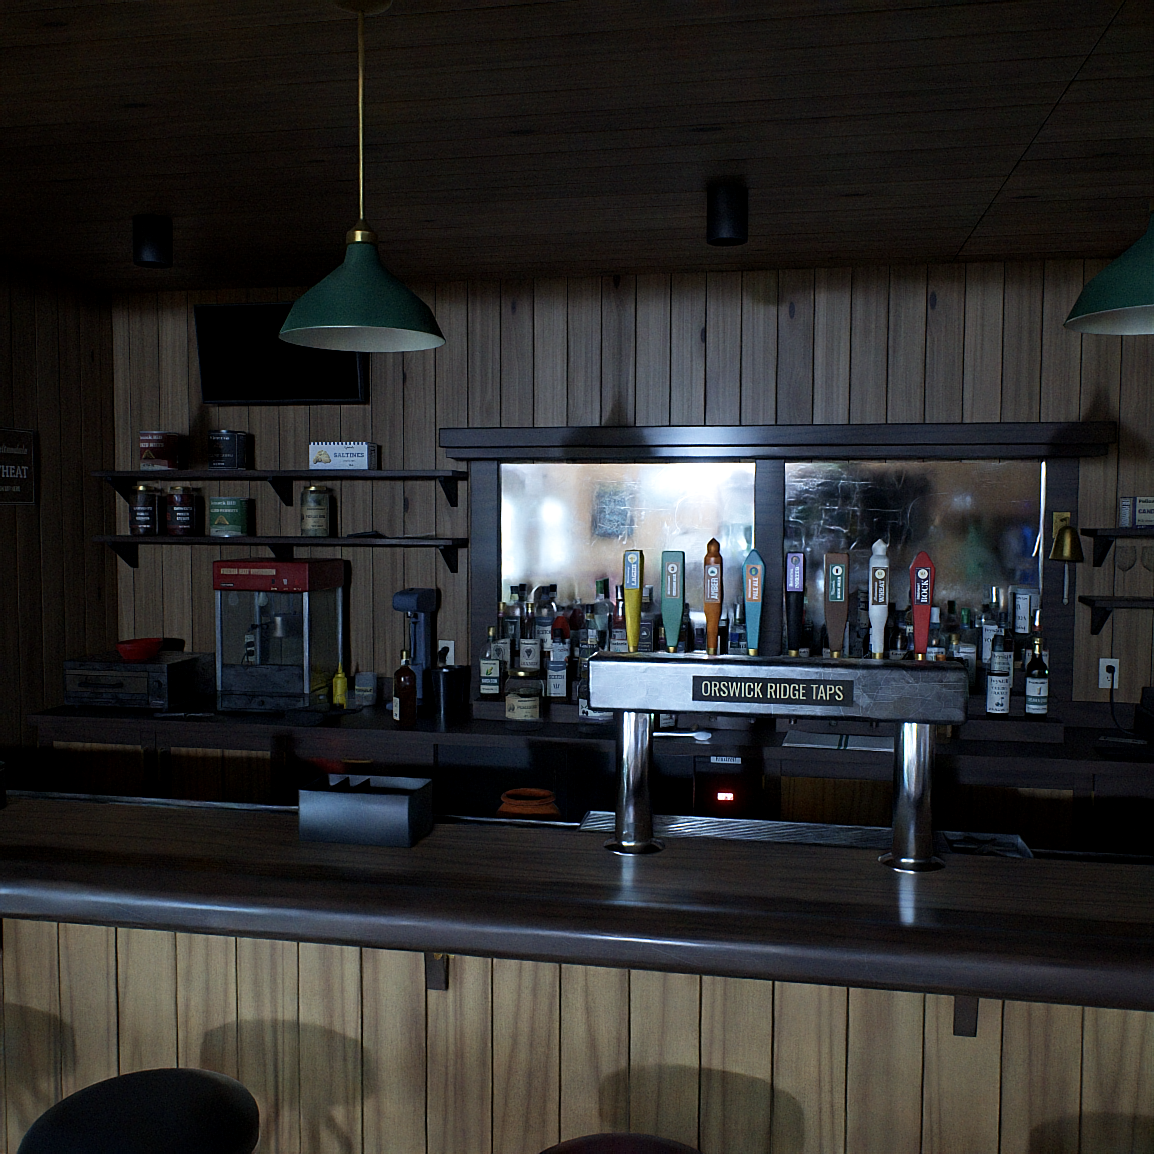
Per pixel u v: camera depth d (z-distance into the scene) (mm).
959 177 3186
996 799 3796
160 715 4388
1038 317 4243
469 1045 2175
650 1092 2113
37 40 2278
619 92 2547
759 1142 2079
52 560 4584
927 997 2006
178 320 4903
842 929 1701
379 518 4780
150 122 2758
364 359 4754
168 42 2285
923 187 3282
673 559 2259
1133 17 2149
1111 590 4248
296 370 4673
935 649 4150
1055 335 4235
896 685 2044
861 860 2122
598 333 4559
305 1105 2248
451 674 4482
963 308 4291
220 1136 1697
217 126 2785
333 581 4605
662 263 4309
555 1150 1654
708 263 4306
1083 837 3744
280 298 4810
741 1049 2075
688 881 1997
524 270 4445
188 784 4361
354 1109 2228
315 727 4205
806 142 2886
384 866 2073
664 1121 2111
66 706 4622
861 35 2236
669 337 4508
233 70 2429
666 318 4506
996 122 2733
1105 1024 1952
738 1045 2076
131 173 3179
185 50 2325
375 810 2192
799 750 3872
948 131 2797
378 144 2921
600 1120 2134
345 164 3090
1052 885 1984
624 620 4399
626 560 2266
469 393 4675
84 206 3529
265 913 1840
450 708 4502
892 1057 2024
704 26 2198
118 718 4360
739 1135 2085
